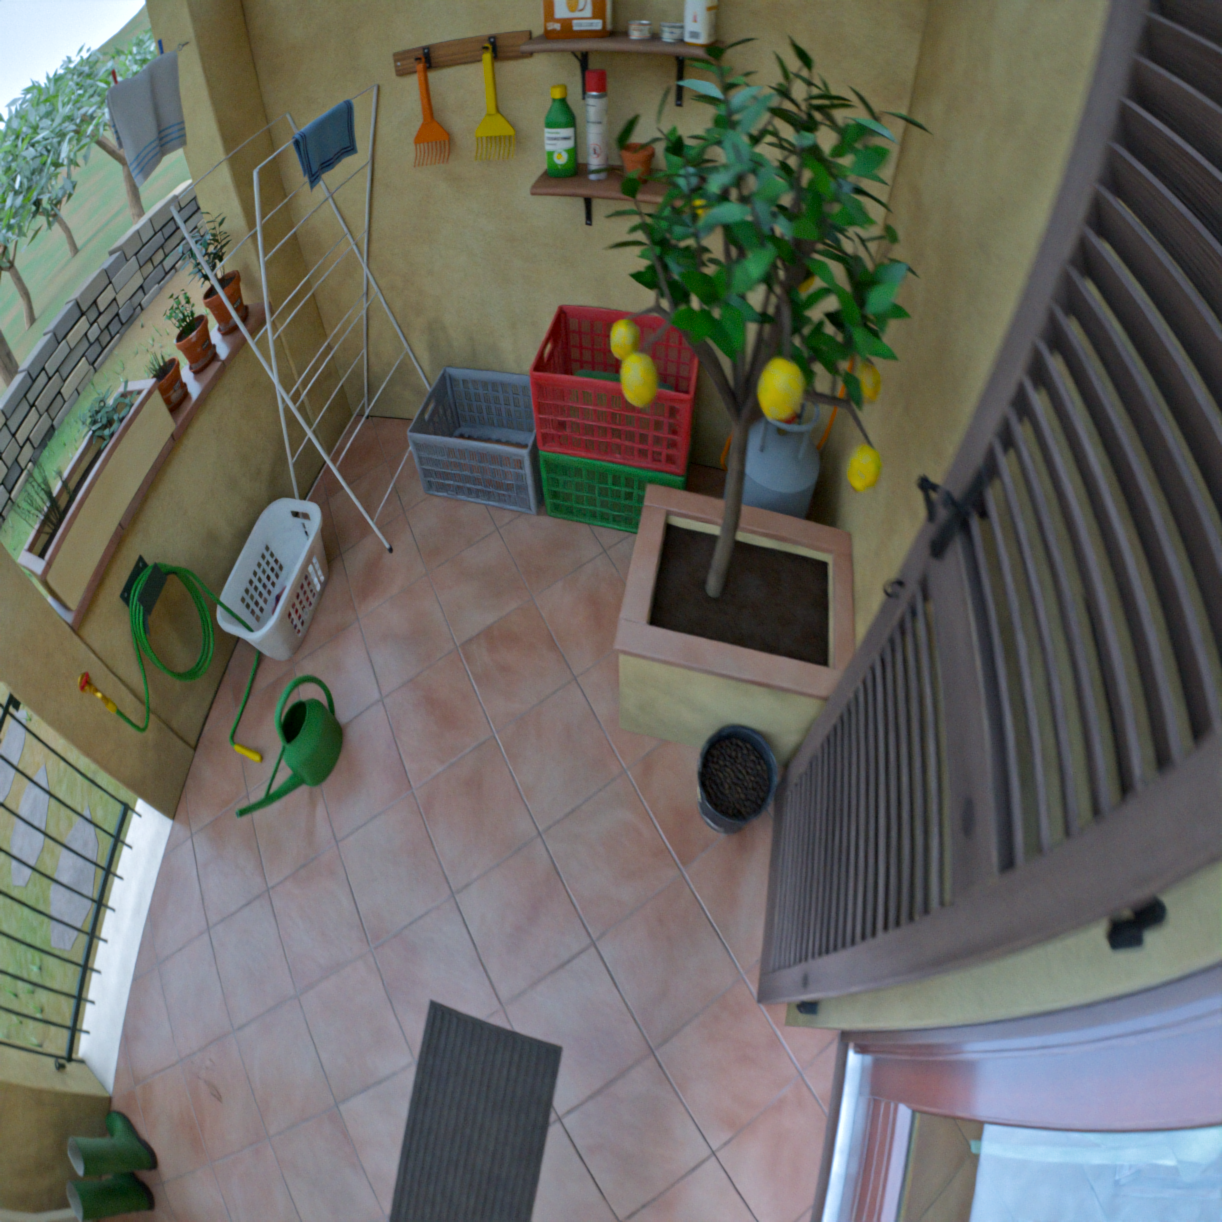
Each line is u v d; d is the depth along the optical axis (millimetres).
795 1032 1283
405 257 1727
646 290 1690
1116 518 319
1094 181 293
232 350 1493
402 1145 1110
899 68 958
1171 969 242
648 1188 1097
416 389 2202
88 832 1393
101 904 1154
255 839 1480
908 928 606
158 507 1313
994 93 591
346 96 1257
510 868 1497
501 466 1916
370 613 1875
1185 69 138
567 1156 1137
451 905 1441
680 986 1354
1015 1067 618
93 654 1084
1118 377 318
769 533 1502
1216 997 256
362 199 1554
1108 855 281
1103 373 417
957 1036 739
